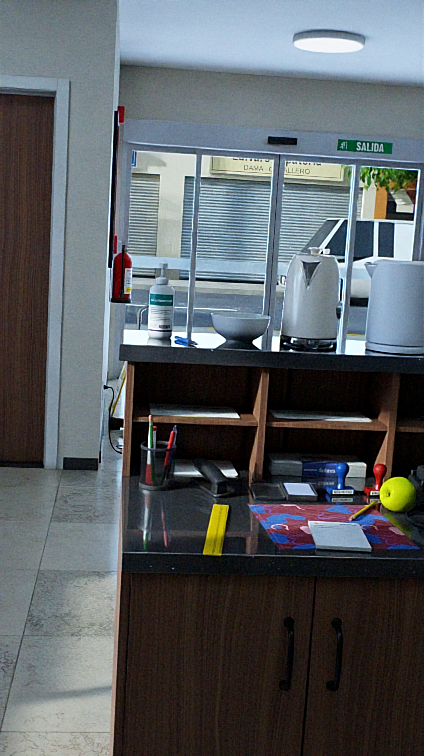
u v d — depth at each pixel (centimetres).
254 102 805.5
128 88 793.9
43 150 503.4
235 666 175.3
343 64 730.2
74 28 483.9
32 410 526.2
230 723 177.1
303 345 226.8
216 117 804.6
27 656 295.9
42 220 509.4
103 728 256.4
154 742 176.3
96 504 459.8
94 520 434.9
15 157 502.6
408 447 245.0
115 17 484.9
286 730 178.4
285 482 217.0
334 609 175.2
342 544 176.6
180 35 656.5
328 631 175.8
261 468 221.9
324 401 240.8
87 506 455.7
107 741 250.1
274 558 171.4
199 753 177.5
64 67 486.7
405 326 222.1
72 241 501.8
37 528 419.0
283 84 805.3
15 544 396.8
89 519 436.0
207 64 765.8
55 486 486.7
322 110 812.0
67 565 376.1
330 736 179.5
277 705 177.4
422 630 177.6
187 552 170.1
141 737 175.9
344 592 174.8
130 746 176.0
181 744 176.9
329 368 217.8
